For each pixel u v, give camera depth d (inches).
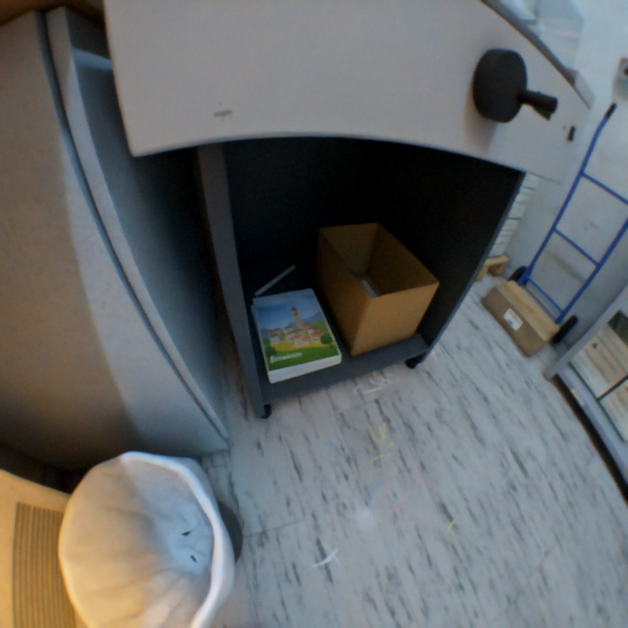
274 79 5.65
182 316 15.89
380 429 28.49
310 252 44.98
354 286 25.12
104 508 11.66
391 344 30.98
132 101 4.80
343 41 5.19
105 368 11.69
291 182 35.00
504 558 15.71
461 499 21.63
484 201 18.41
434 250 26.65
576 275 33.55
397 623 13.42
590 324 31.41
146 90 4.76
